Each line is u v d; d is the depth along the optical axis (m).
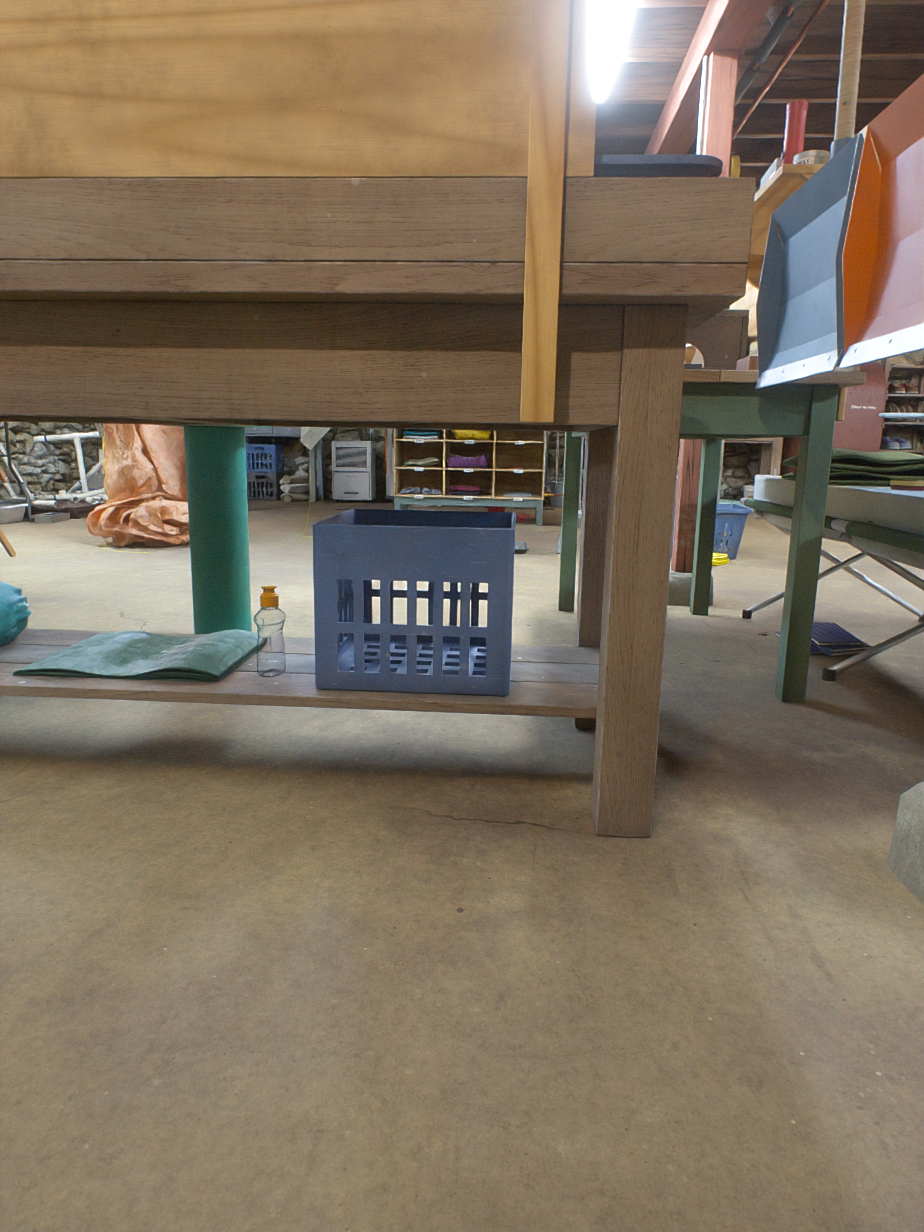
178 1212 0.633
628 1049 0.813
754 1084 0.771
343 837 1.239
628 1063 0.794
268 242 1.056
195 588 2.117
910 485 2.268
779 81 3.491
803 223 1.549
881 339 1.156
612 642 1.194
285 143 1.030
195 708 1.822
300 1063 0.787
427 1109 0.735
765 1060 0.802
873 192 1.228
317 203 1.042
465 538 1.303
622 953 0.967
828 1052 0.814
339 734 1.676
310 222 1.047
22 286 1.088
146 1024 0.835
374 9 0.993
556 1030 0.837
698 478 3.075
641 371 1.114
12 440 6.673
